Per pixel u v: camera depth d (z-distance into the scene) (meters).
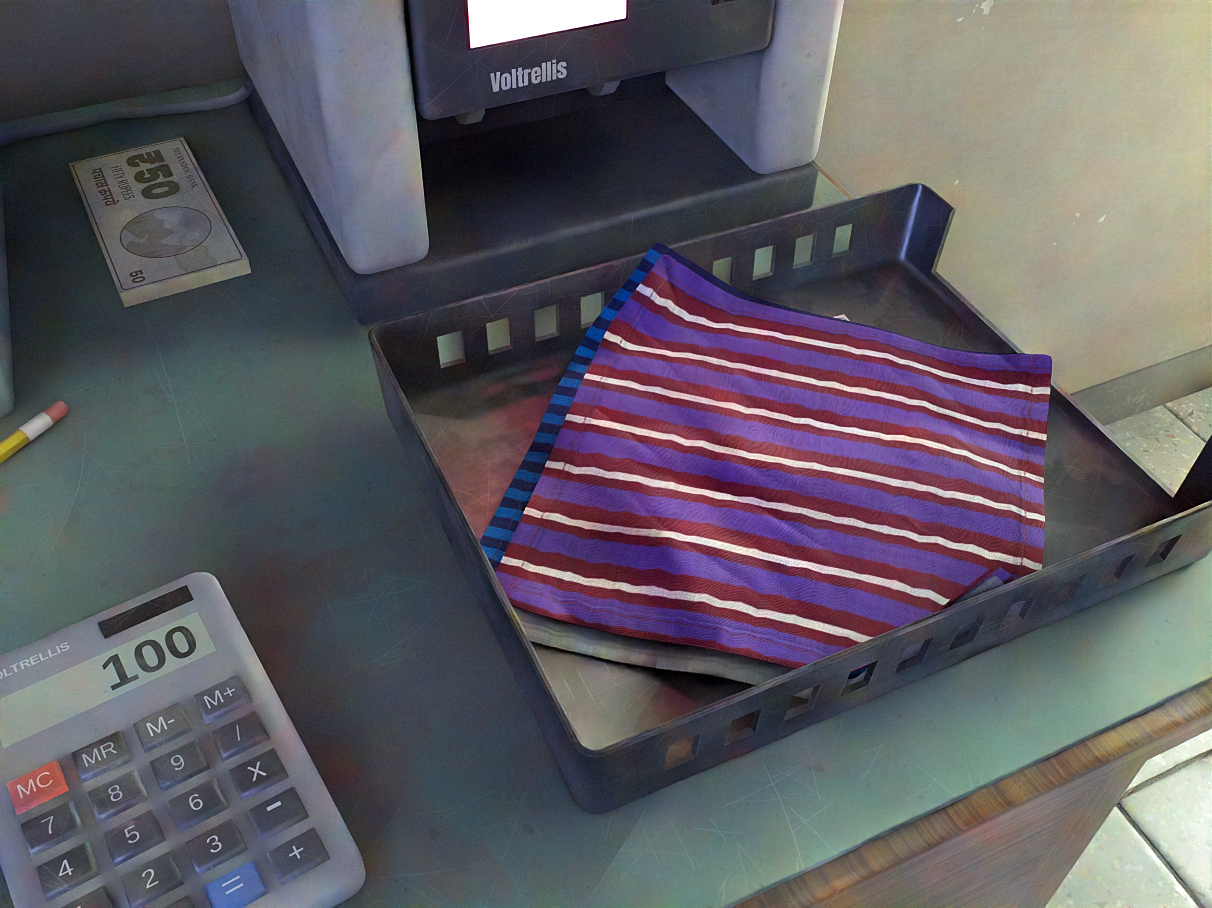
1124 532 0.505
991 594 0.422
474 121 0.636
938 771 0.428
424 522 0.505
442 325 0.533
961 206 1.202
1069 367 1.509
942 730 0.440
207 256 0.618
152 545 0.493
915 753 0.433
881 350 0.573
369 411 0.552
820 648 0.448
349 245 0.560
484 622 0.469
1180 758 1.292
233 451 0.532
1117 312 1.470
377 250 0.565
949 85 1.079
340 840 0.391
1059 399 0.556
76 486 0.515
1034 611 0.452
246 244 0.642
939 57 1.051
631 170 0.650
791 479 0.509
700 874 0.399
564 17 0.523
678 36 0.557
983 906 0.619
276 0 0.533
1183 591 0.488
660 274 0.566
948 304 0.610
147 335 0.587
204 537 0.497
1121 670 0.460
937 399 0.552
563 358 0.574
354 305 0.586
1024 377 0.563
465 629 0.467
